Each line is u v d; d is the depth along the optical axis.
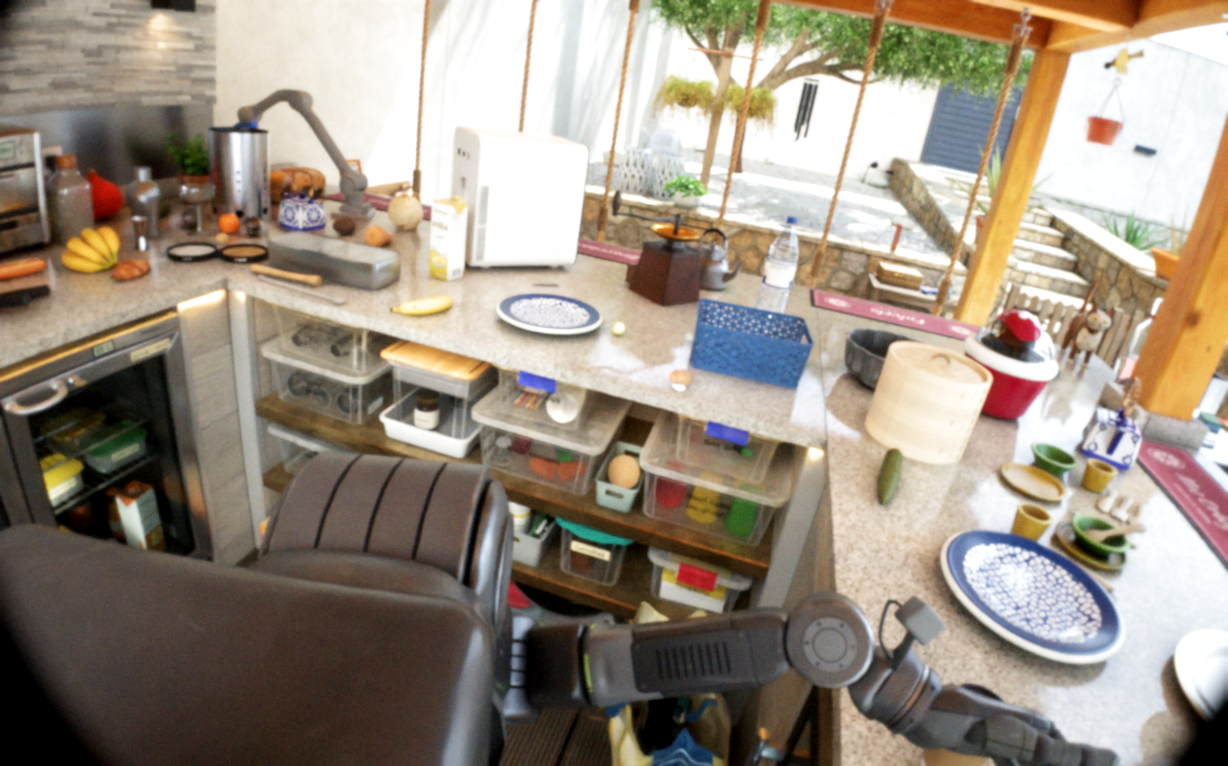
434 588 0.214
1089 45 2.359
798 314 1.944
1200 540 1.012
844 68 7.010
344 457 0.273
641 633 0.500
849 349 1.486
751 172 7.900
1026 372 1.320
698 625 0.491
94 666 0.124
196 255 1.542
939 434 1.143
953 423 1.134
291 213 1.921
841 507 0.986
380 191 3.354
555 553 1.639
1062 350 2.015
